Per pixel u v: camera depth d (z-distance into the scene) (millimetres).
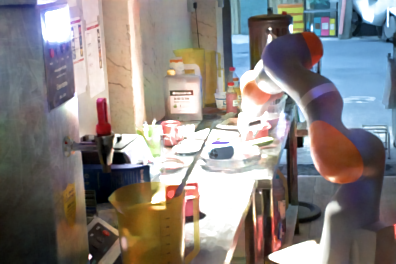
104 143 1734
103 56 3563
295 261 2669
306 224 4833
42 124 1661
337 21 14385
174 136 3516
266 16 4241
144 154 2864
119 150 2722
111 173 2649
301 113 8016
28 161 1686
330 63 11248
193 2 5523
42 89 1644
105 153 1743
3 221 1728
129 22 3558
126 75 3610
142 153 2851
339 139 2494
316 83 2618
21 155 1685
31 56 1630
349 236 2546
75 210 1830
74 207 1824
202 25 5628
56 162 1712
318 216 4932
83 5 3293
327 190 5480
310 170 5980
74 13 3189
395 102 5882
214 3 5578
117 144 2774
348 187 2603
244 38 14844
